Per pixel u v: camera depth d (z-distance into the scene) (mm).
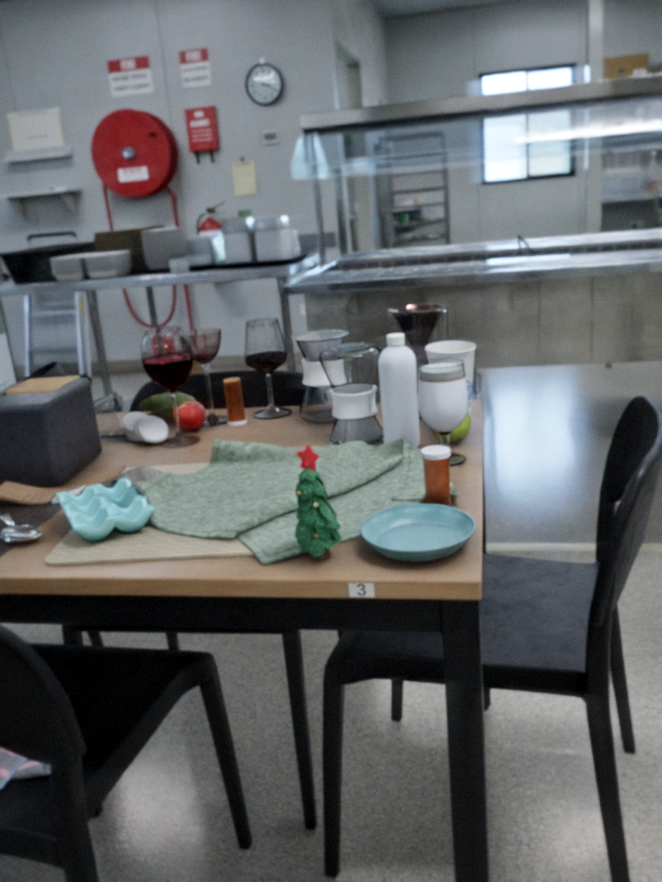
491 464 3420
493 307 3118
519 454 3510
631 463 1399
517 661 1242
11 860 1540
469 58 7633
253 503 1130
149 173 5301
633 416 1406
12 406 1323
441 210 8110
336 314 3243
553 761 1670
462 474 1253
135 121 5212
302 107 5180
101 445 1581
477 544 1010
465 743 993
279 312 5633
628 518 1060
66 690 1280
